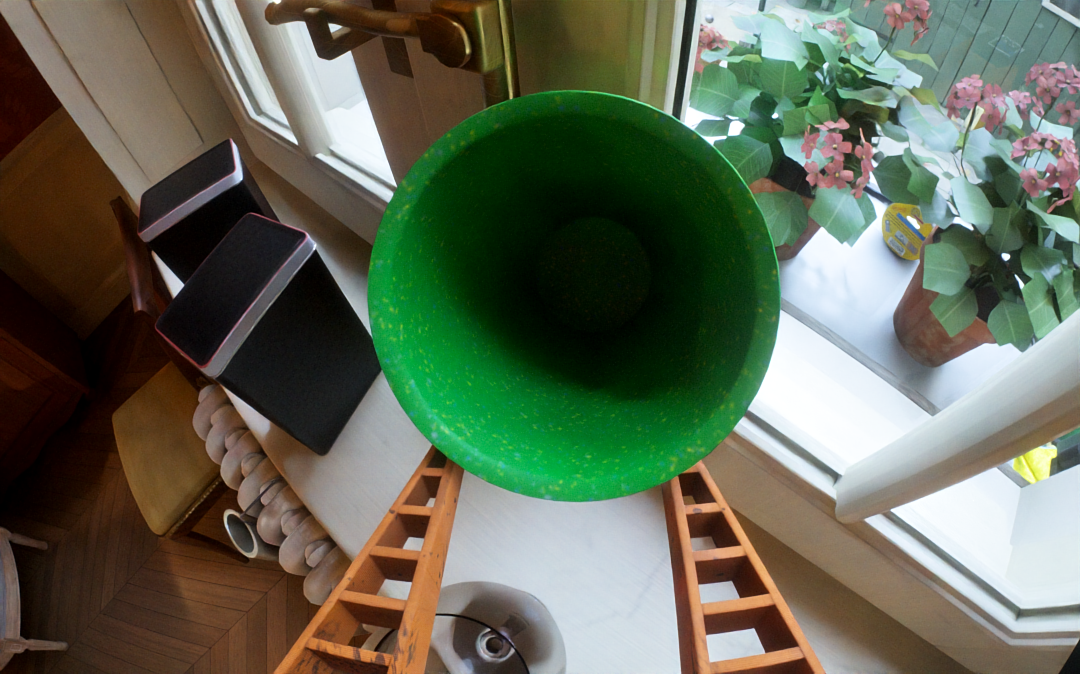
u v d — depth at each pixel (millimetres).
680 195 101
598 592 319
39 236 1336
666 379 118
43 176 1241
